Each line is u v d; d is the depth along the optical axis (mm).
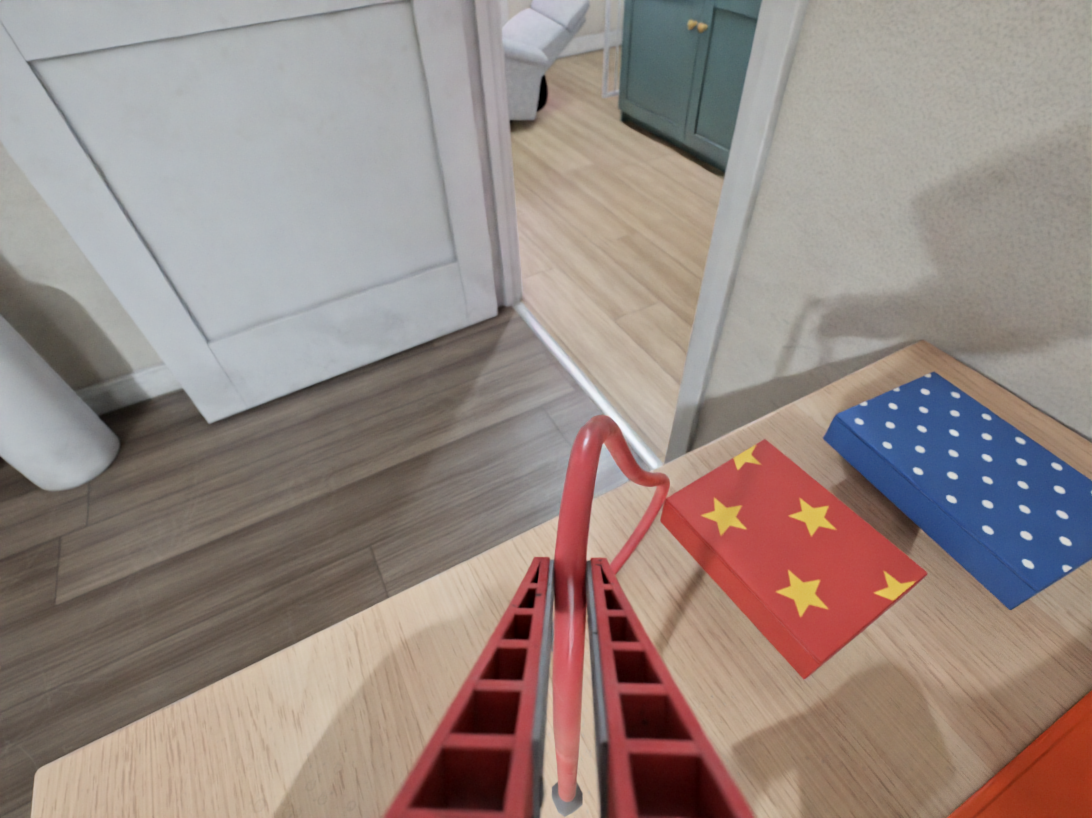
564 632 127
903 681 318
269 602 1146
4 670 1073
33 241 1228
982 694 312
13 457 1263
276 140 1164
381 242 1428
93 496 1351
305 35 1076
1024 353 464
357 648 343
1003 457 362
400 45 1168
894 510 395
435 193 1418
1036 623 337
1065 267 417
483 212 1508
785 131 588
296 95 1131
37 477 1321
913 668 322
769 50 554
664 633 342
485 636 345
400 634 348
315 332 1481
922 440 374
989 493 344
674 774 68
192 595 1163
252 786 295
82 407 1345
